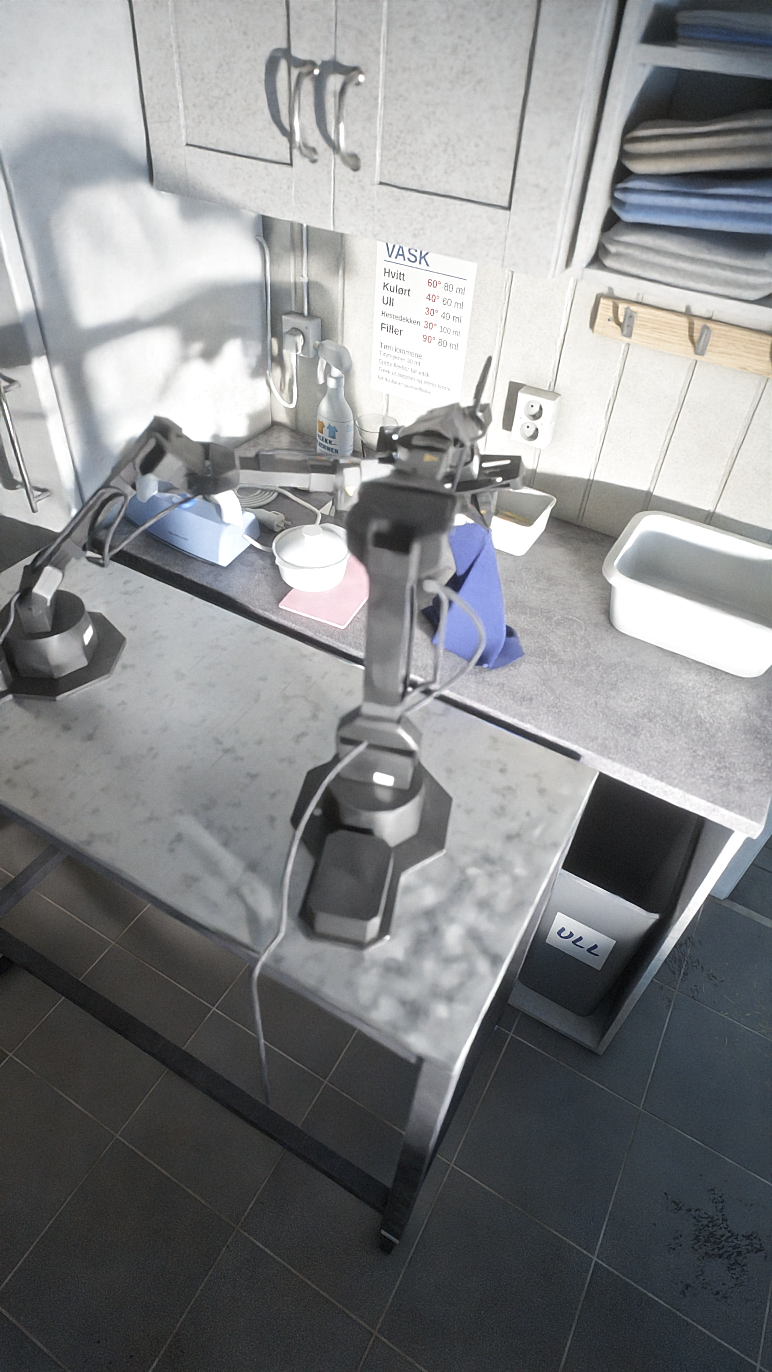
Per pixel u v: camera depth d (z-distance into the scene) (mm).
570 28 870
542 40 890
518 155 977
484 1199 1484
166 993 1734
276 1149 1524
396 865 954
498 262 1058
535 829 1019
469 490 1061
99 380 1335
